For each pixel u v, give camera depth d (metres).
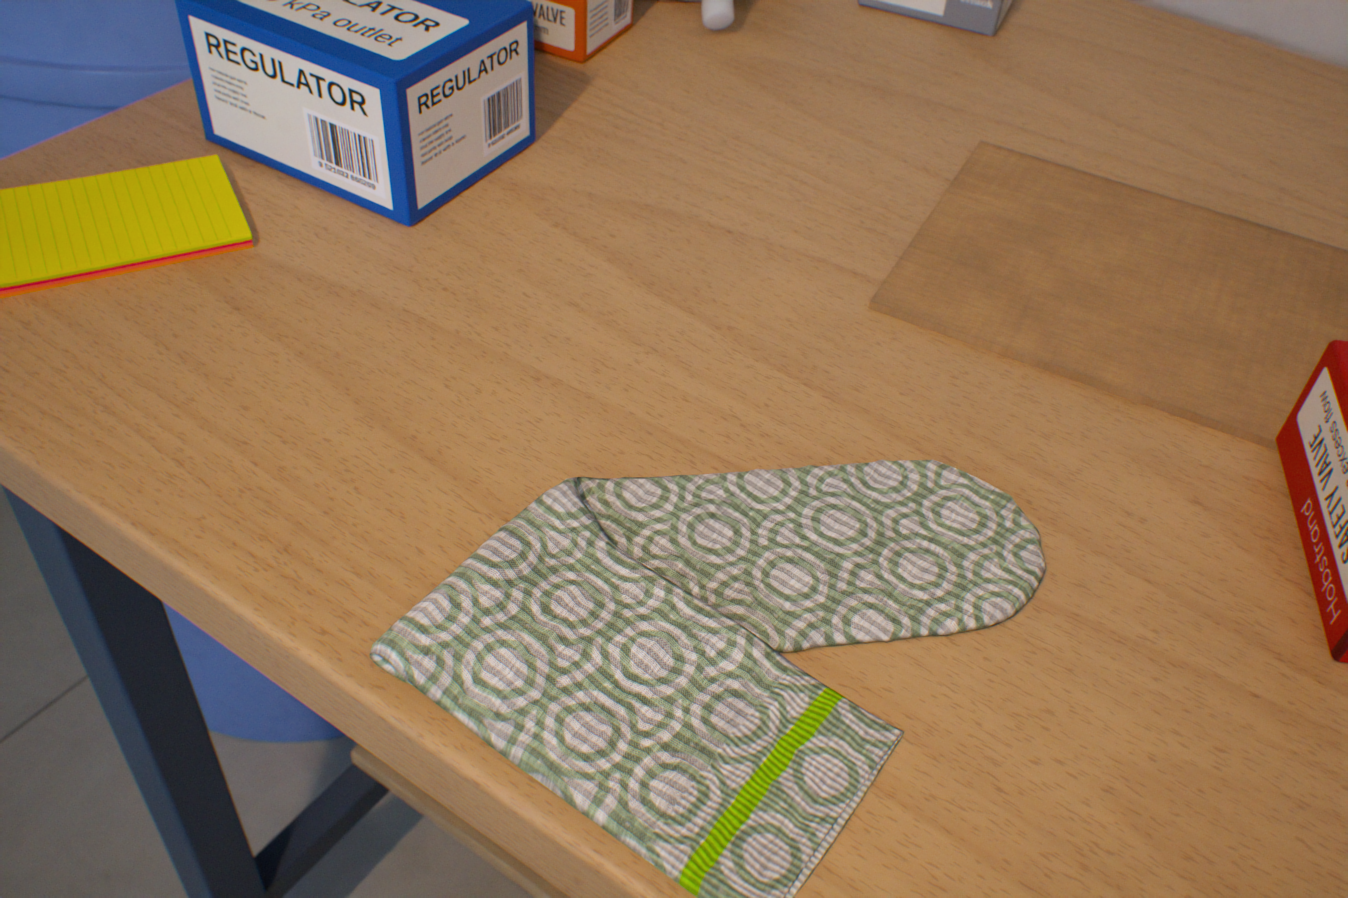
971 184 0.625
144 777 0.786
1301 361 0.536
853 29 0.757
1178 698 0.404
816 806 0.360
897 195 0.619
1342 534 0.424
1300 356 0.539
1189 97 0.723
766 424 0.487
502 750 0.368
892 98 0.695
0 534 1.434
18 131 0.787
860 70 0.717
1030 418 0.501
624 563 0.417
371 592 0.411
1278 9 0.794
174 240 0.533
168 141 0.605
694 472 0.464
